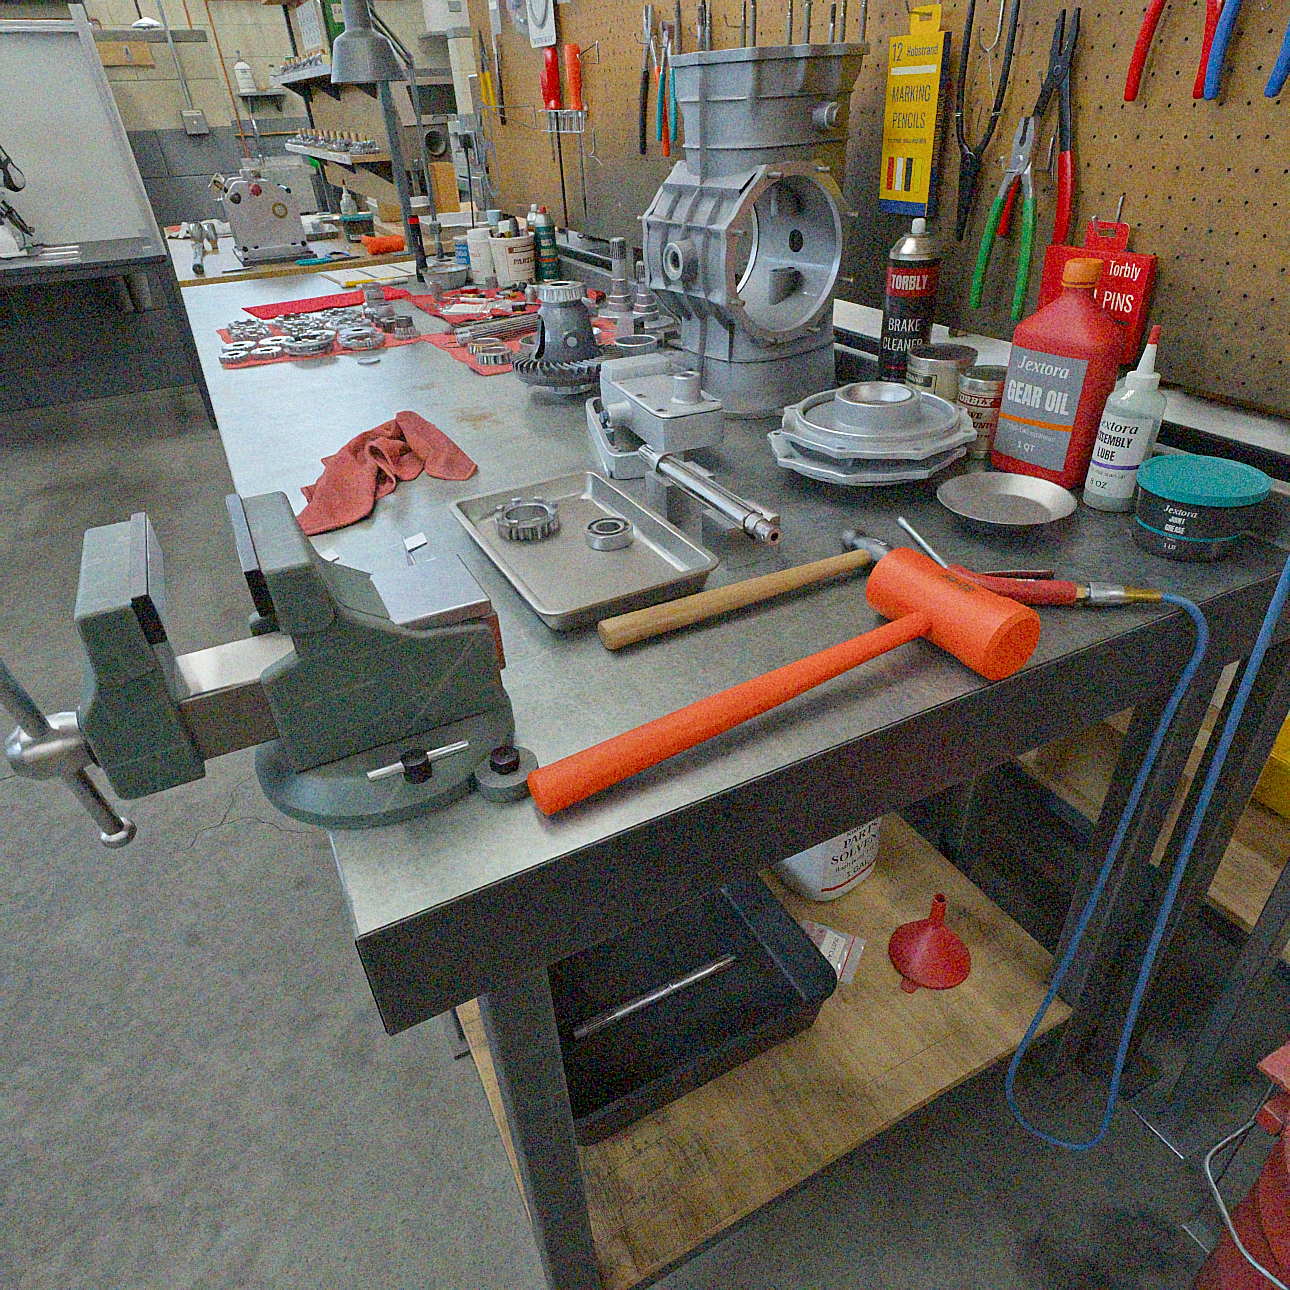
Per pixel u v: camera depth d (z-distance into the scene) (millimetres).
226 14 6662
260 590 478
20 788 2003
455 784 573
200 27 6630
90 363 4677
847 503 954
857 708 641
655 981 1251
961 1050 1147
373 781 537
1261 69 759
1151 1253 1121
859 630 732
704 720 593
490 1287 1120
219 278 2480
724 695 612
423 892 511
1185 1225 1111
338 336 1768
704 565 782
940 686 659
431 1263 1146
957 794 1418
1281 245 781
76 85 4026
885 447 918
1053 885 1620
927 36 1017
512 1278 1127
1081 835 1722
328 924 1623
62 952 1603
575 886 549
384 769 538
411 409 1327
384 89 2462
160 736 512
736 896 1352
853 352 1295
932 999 1211
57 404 4693
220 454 3901
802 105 1045
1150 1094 1284
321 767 567
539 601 740
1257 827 1418
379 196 2918
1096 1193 1180
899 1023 1183
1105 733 1418
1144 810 989
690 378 1019
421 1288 1123
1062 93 907
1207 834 1024
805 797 617
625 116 1750
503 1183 1223
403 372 1513
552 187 2174
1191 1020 1384
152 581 480
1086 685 723
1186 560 803
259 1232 1189
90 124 4107
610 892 568
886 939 1298
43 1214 1226
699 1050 1158
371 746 576
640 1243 975
